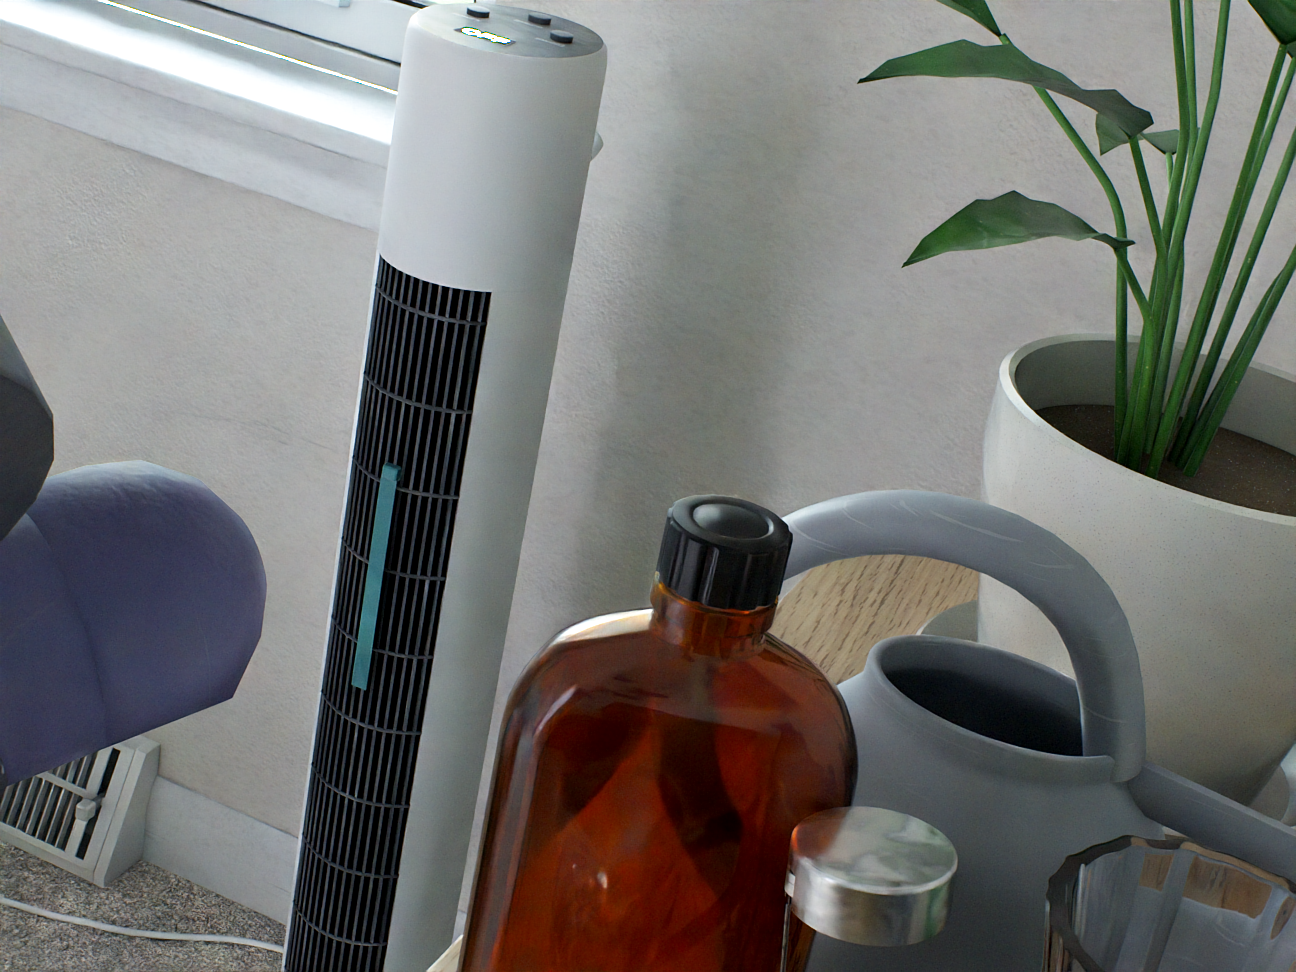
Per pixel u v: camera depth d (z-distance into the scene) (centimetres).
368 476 135.9
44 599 8.1
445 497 134.9
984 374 147.2
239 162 165.5
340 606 141.4
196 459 179.3
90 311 178.6
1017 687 66.6
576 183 130.2
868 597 96.3
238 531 8.7
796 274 150.5
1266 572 73.5
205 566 8.4
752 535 50.4
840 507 63.2
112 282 176.6
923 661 66.6
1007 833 61.1
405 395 132.1
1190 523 73.2
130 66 164.2
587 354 159.9
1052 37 137.3
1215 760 79.4
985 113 140.8
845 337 150.6
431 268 128.1
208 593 8.4
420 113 125.1
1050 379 86.5
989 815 61.2
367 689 142.2
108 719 8.4
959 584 99.3
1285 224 135.2
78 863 191.9
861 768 62.9
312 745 148.3
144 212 172.7
